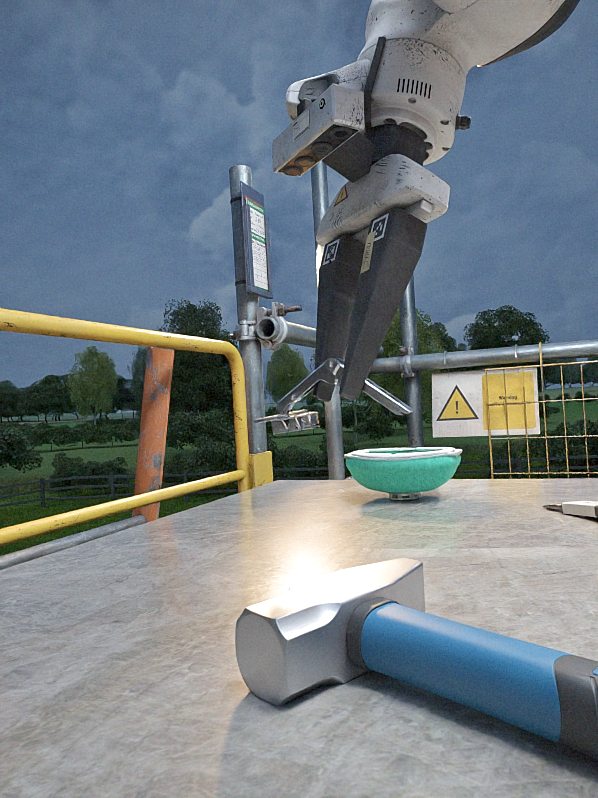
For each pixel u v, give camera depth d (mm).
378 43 433
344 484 932
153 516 1150
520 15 395
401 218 400
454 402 1793
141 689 277
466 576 420
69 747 231
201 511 759
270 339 1262
